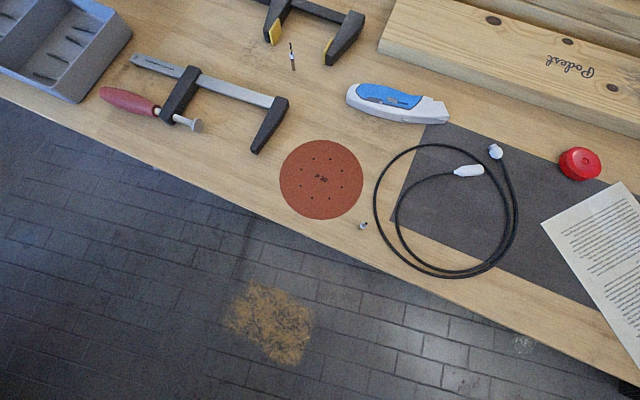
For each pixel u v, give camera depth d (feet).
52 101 1.227
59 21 1.324
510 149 1.174
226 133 1.191
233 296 3.481
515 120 1.216
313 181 1.131
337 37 1.231
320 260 3.603
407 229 1.087
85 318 3.404
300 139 1.186
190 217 3.741
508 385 3.241
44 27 1.280
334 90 1.250
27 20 1.215
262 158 1.162
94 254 3.605
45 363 3.273
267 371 3.264
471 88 1.257
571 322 1.002
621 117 1.124
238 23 1.346
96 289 3.495
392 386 3.231
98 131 1.190
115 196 3.811
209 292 3.491
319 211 1.099
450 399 3.201
